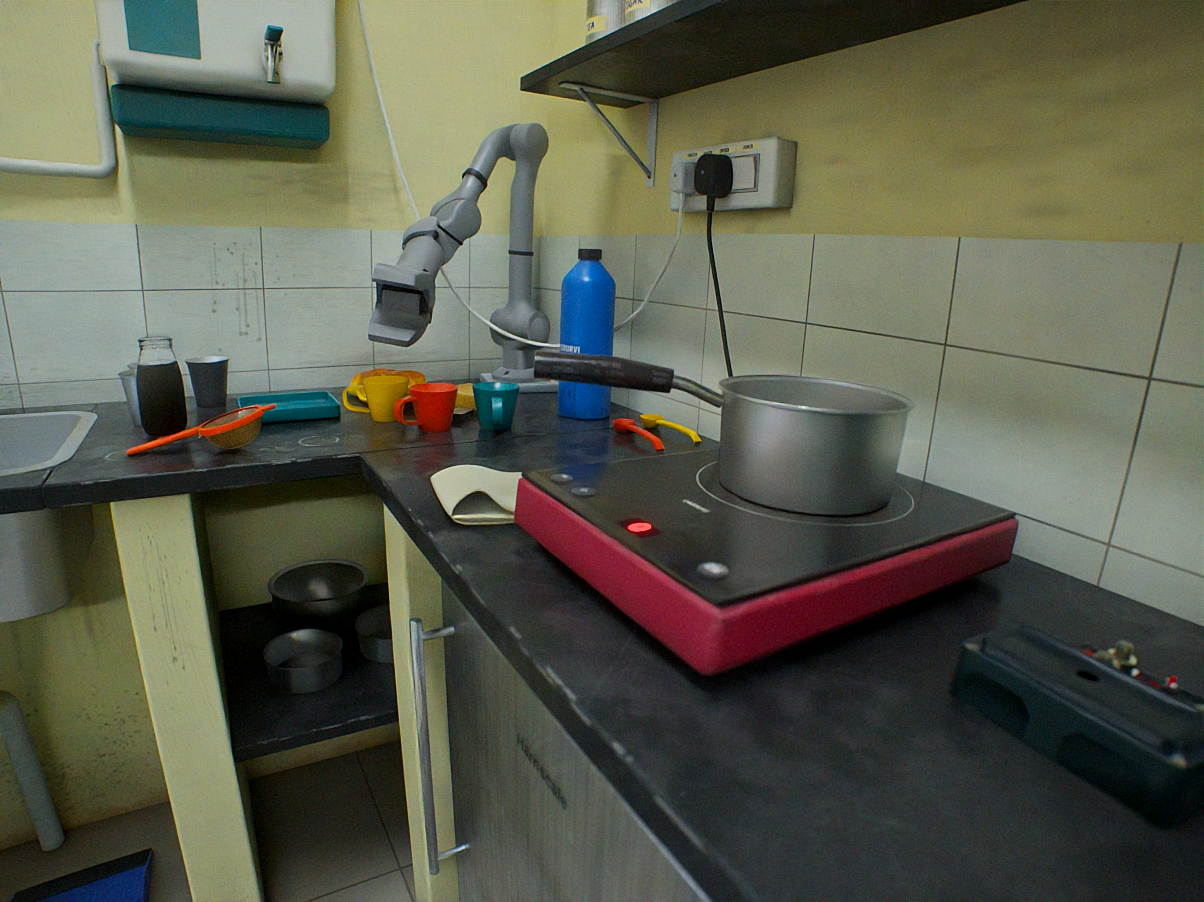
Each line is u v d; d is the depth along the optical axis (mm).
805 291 846
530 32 1327
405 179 1283
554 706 424
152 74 894
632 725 382
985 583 577
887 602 487
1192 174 491
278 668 1053
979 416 663
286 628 1257
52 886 1124
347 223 1250
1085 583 580
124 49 863
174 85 939
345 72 1175
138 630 805
